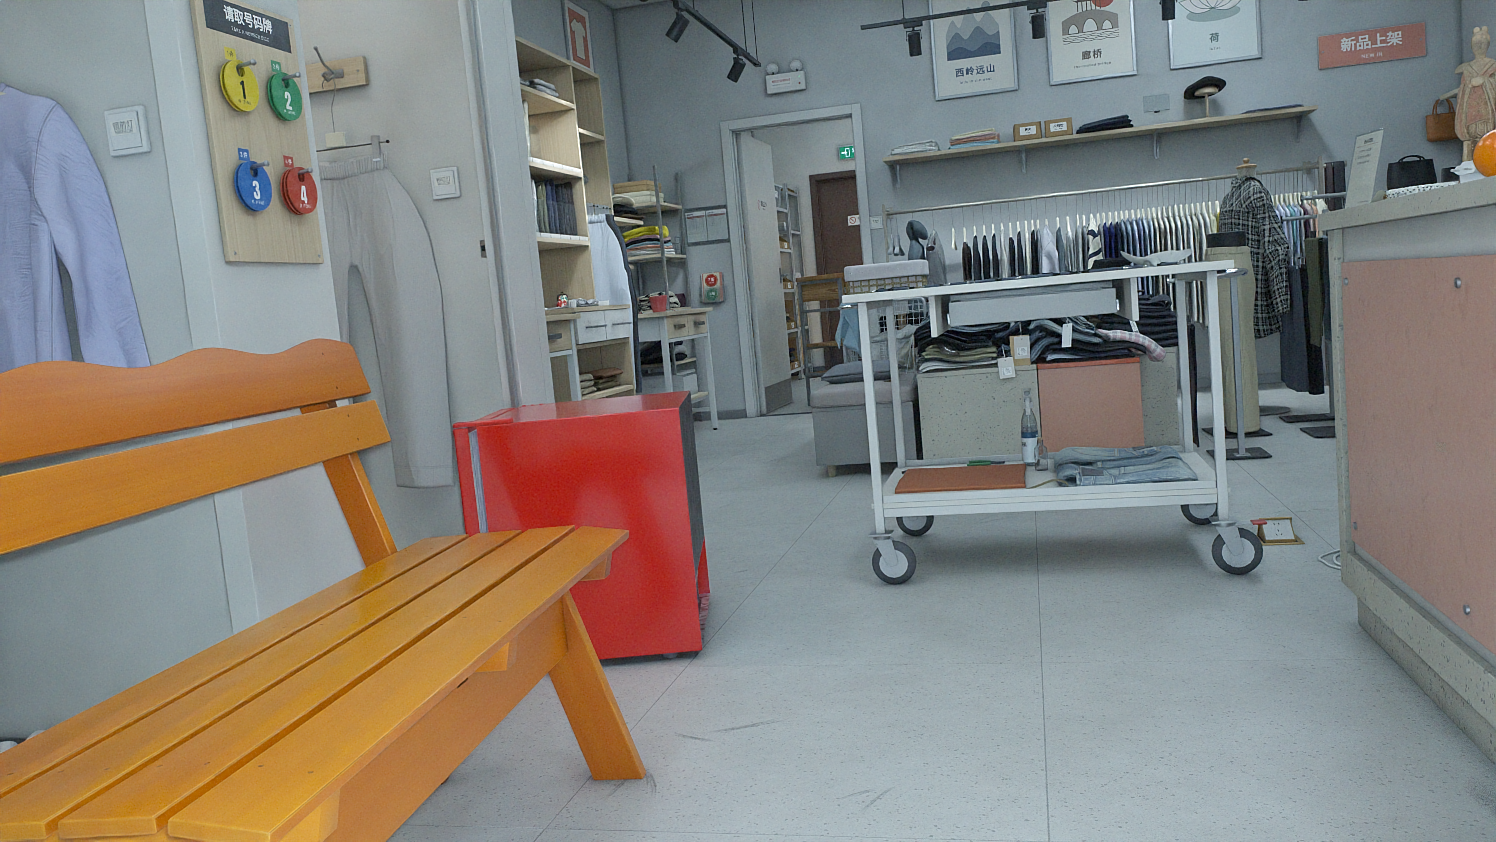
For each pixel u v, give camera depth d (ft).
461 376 11.035
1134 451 11.327
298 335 7.235
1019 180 24.892
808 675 8.150
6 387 4.373
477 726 5.224
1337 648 7.706
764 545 12.644
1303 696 6.927
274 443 5.915
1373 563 7.603
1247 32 23.450
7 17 7.109
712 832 5.854
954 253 25.410
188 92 6.411
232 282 6.665
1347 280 7.636
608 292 21.026
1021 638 8.544
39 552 7.554
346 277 10.997
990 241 25.194
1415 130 22.962
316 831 3.422
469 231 10.831
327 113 11.035
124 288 7.131
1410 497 6.639
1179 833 5.399
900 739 6.836
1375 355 7.132
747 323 26.720
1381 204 6.539
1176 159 24.087
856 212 39.365
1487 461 5.467
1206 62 23.675
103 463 4.714
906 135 25.347
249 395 5.857
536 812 6.284
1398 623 6.949
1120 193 24.432
